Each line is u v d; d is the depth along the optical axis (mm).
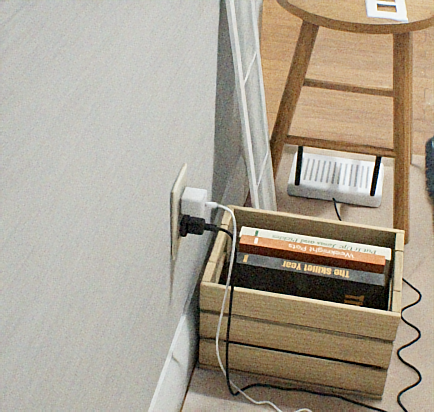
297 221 1408
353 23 1389
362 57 2316
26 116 568
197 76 1137
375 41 2400
